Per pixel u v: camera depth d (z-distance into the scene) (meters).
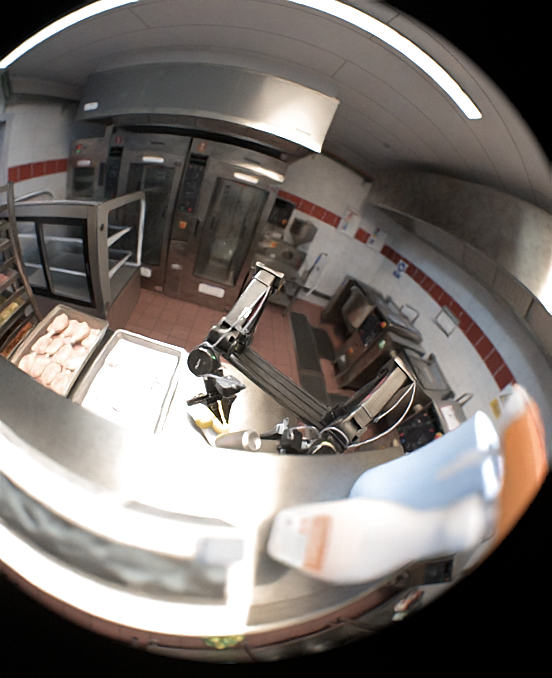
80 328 0.642
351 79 0.461
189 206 1.751
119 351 0.701
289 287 3.332
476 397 0.812
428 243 1.644
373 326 1.789
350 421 0.370
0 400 0.123
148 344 0.779
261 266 0.558
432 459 0.102
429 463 0.102
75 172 1.579
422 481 0.092
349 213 2.399
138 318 2.051
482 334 0.918
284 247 2.655
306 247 2.849
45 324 0.616
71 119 0.996
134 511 0.078
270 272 0.551
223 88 0.721
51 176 1.301
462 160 0.443
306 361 2.317
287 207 2.311
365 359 1.779
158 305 2.306
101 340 0.730
